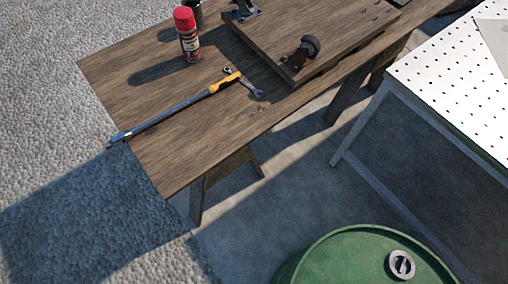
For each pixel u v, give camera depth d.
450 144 1.738
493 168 0.829
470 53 0.987
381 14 1.068
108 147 0.836
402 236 0.769
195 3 1.069
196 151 0.860
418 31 2.209
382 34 1.123
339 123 1.790
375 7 1.086
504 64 0.965
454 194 1.586
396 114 1.833
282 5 1.078
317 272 0.734
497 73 0.946
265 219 1.495
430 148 1.721
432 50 0.989
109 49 1.048
